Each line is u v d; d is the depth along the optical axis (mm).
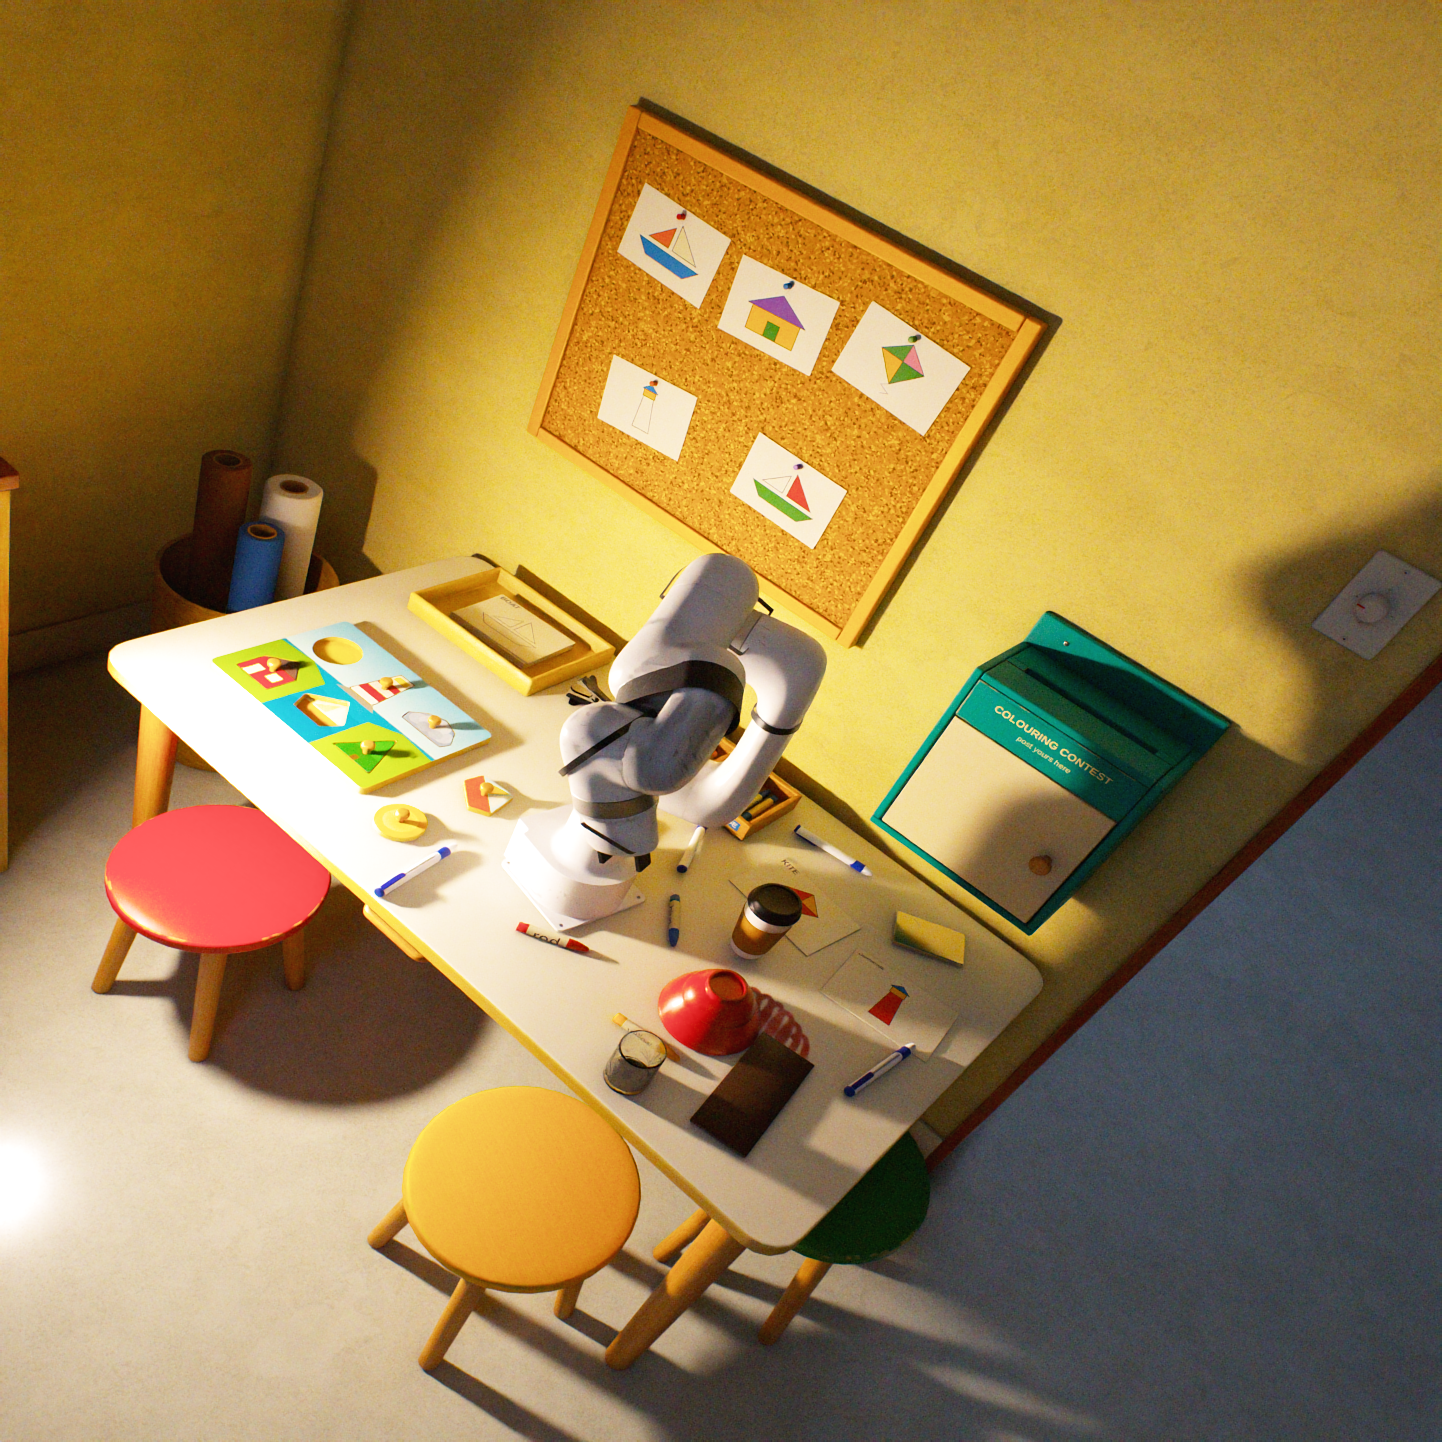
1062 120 1299
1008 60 1308
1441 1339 2044
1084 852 1453
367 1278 1600
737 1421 1601
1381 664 1312
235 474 1887
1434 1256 2186
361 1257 1618
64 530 2094
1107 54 1250
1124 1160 2146
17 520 2012
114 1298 1483
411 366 2007
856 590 1648
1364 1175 2292
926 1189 1629
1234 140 1213
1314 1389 1896
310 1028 1857
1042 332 1384
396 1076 1839
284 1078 1782
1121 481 1402
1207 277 1274
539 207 1740
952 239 1414
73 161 1671
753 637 1276
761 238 1542
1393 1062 2572
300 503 1950
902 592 1622
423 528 2138
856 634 1667
